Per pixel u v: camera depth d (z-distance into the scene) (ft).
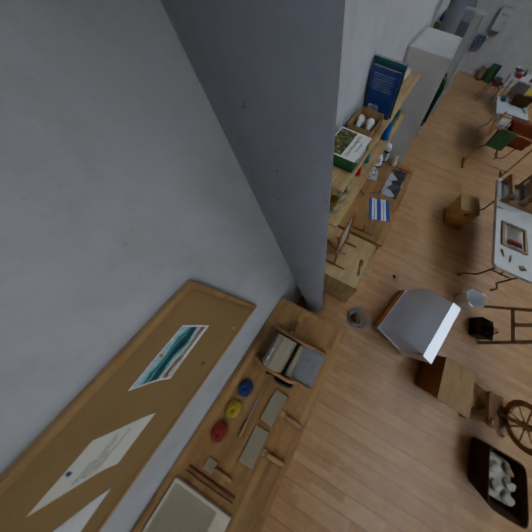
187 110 1.156
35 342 0.999
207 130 1.320
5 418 1.026
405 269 8.812
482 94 18.439
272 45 0.552
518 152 15.087
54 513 1.546
